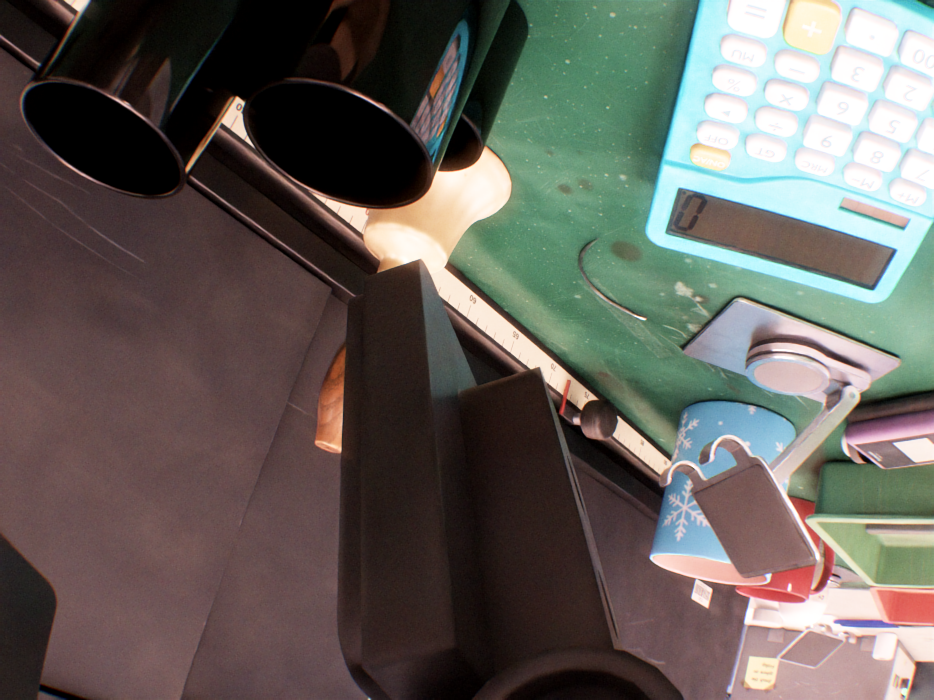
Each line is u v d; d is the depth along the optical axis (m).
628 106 0.311
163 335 0.349
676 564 0.588
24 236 0.297
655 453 0.683
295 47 0.183
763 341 0.447
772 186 0.295
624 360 0.547
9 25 0.279
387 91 0.179
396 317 0.059
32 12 0.300
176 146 0.173
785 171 0.288
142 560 0.334
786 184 0.292
